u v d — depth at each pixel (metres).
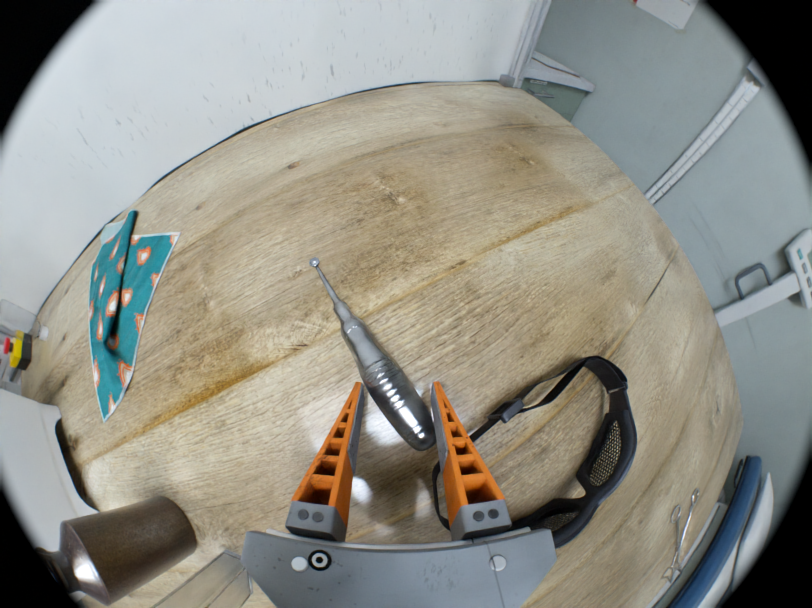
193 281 0.204
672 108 0.321
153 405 0.158
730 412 0.165
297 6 0.150
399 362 0.189
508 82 0.396
